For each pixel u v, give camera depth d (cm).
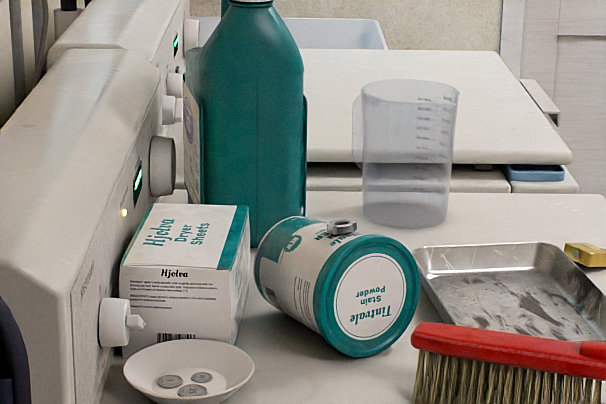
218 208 120.6
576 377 98.2
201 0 305.7
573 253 131.5
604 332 115.2
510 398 101.7
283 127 131.4
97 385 99.8
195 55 135.5
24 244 87.4
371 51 216.1
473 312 119.7
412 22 308.3
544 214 147.7
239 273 112.5
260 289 116.8
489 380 100.3
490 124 171.9
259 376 106.7
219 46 128.1
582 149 332.3
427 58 211.5
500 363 99.5
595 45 323.3
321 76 197.6
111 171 110.4
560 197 153.8
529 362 98.5
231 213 119.3
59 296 85.2
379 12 307.4
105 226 103.3
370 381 106.2
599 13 319.2
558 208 149.8
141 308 107.4
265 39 128.1
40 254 87.7
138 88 137.0
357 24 283.2
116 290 110.6
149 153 136.4
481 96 186.9
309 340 113.7
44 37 149.5
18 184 99.4
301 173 135.7
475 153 159.9
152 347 106.3
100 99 125.8
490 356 99.4
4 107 179.1
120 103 128.4
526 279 127.9
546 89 325.4
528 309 120.6
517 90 190.9
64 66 139.3
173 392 102.0
